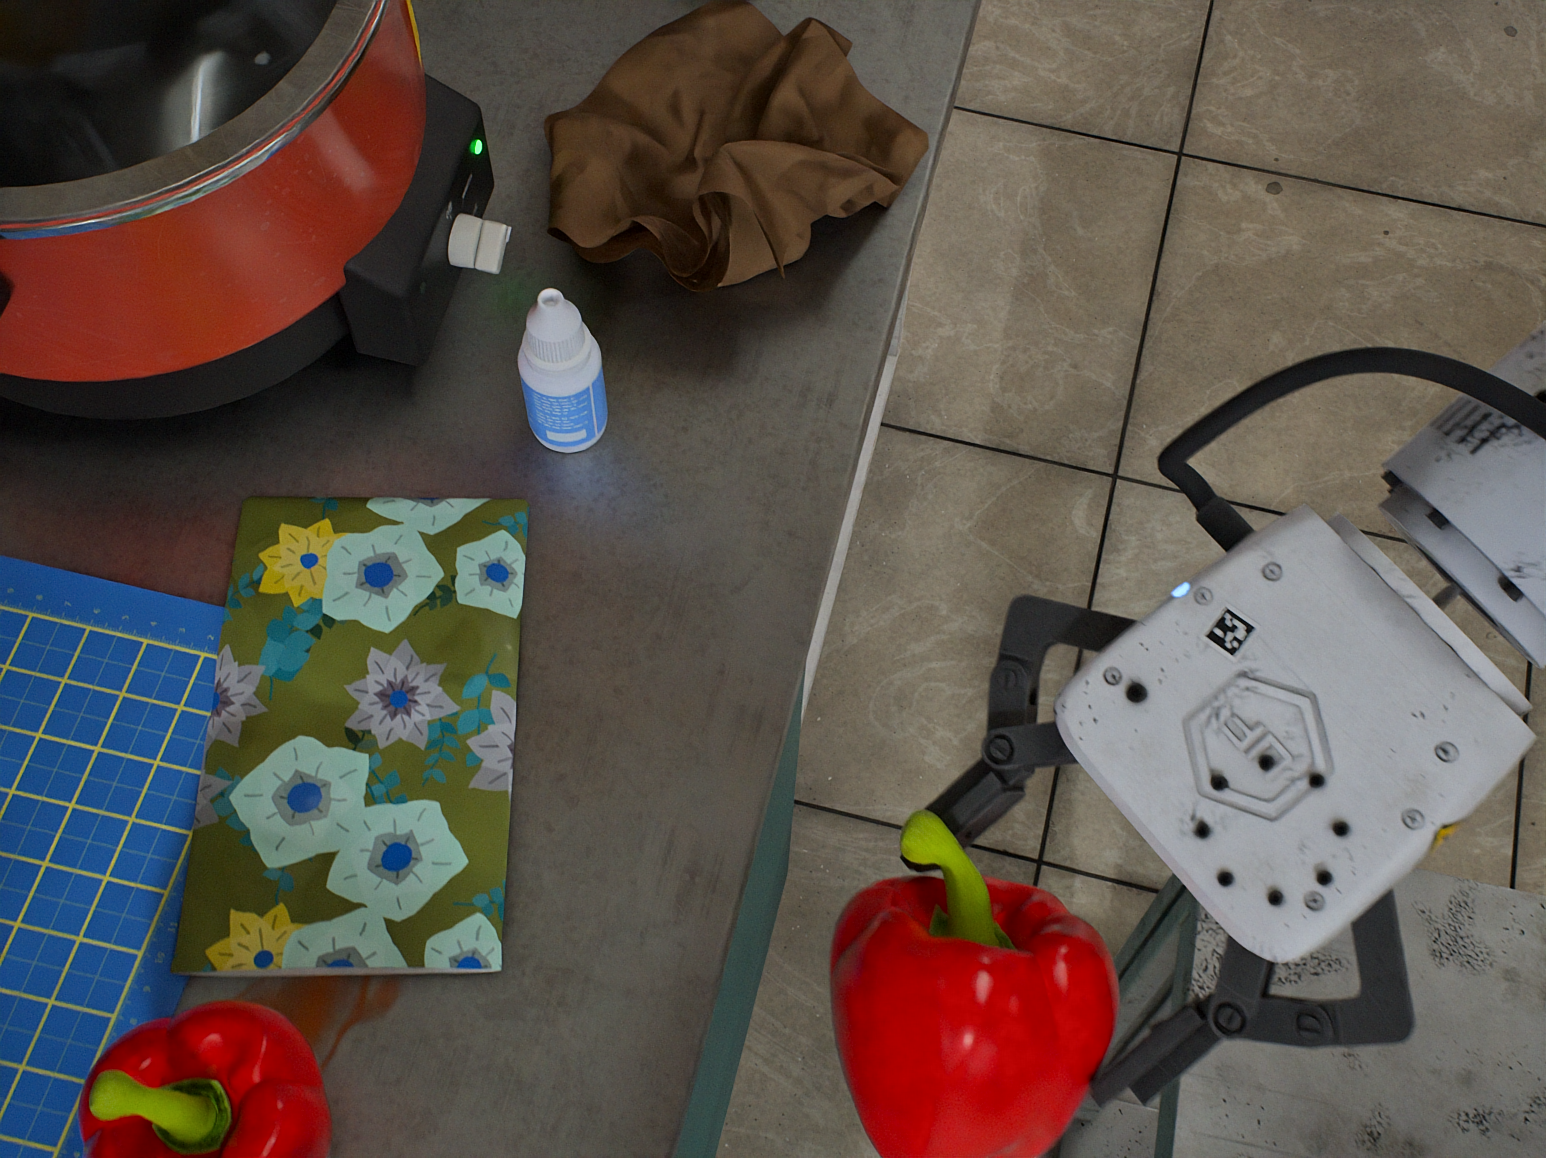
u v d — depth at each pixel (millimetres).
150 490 878
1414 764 531
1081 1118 1461
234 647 836
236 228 760
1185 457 585
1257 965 552
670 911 799
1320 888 536
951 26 1010
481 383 908
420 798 810
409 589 848
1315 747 539
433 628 841
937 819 576
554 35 1000
